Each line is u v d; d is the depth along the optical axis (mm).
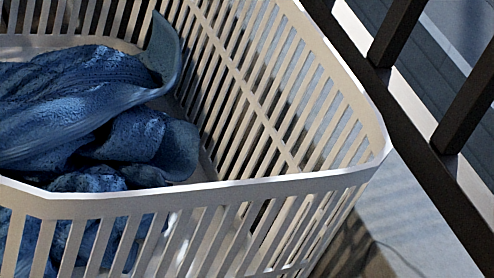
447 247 656
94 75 700
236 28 714
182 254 686
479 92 560
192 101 851
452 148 594
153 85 780
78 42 844
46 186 681
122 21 914
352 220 653
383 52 647
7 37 803
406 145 621
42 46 827
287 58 651
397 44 646
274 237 524
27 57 807
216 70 846
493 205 571
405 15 626
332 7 707
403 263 624
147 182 698
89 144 677
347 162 589
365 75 661
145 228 640
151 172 687
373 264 632
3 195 407
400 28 634
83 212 419
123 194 424
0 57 793
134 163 696
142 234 639
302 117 638
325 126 722
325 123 725
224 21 826
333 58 601
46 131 630
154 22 820
